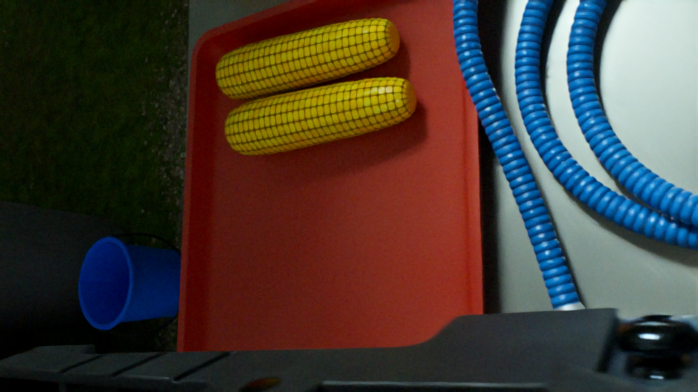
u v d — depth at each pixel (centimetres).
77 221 195.9
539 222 35.2
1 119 280.9
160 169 205.2
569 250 36.0
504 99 39.7
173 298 178.3
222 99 55.7
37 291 175.8
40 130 257.7
